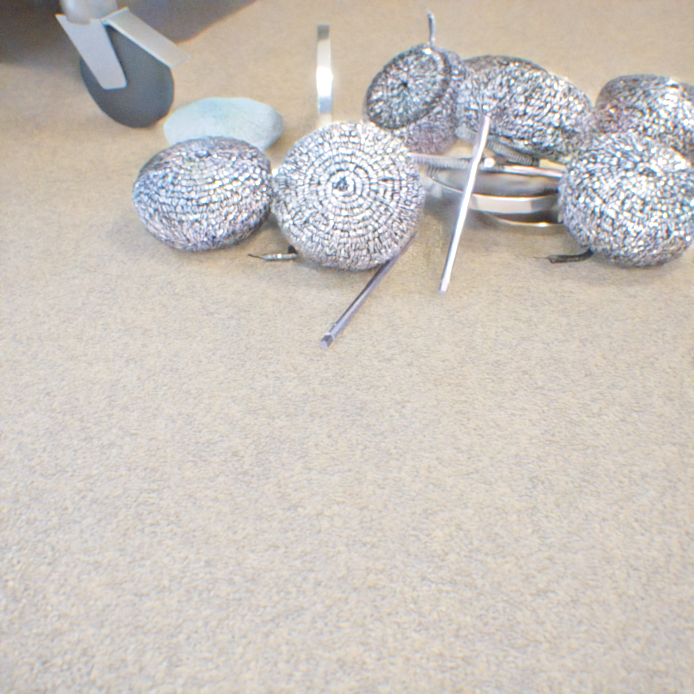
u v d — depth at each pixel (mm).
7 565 366
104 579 360
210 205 534
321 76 619
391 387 456
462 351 480
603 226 517
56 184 655
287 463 412
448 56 646
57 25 978
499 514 384
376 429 430
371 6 1017
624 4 1004
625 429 427
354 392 453
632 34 916
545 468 406
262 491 398
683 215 514
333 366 471
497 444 420
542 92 552
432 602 348
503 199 541
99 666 327
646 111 620
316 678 322
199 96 796
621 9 988
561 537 373
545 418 434
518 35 921
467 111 579
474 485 398
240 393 454
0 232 597
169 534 378
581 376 461
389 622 340
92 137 725
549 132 564
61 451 421
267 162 571
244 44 914
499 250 566
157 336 496
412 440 423
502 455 414
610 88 648
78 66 867
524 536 374
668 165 530
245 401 449
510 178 583
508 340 487
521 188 563
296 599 350
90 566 365
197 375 467
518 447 418
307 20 978
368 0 1038
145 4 1040
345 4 1026
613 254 530
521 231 579
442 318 506
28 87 822
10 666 328
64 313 517
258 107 706
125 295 531
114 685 321
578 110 559
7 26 978
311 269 552
